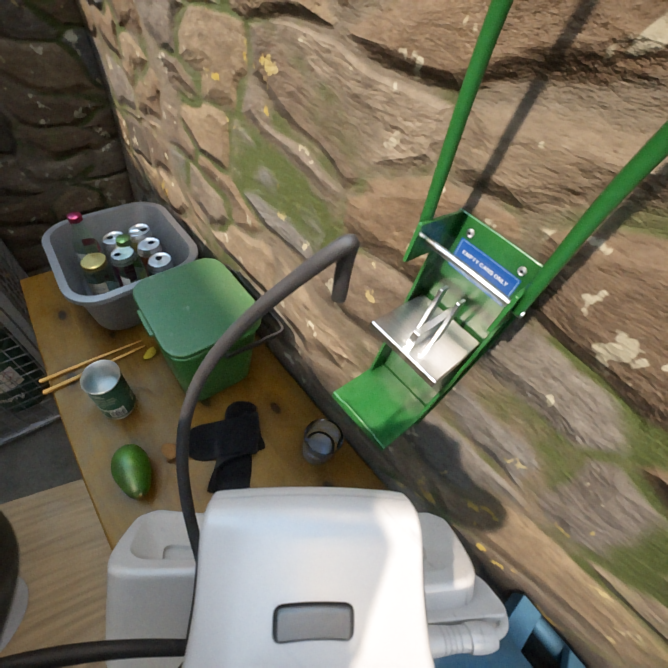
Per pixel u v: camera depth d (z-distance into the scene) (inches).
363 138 13.32
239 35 16.07
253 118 18.44
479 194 10.69
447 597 5.48
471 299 12.70
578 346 10.14
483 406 14.61
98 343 28.11
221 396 27.31
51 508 24.59
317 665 2.86
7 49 34.02
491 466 15.65
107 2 27.78
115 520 19.82
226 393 27.57
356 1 10.67
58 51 36.06
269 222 22.21
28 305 29.18
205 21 17.79
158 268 29.22
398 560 3.26
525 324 11.42
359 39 11.22
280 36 14.00
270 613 2.96
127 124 39.47
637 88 6.81
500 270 11.18
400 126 11.74
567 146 8.10
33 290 30.44
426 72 10.02
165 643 4.22
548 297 10.33
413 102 10.87
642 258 7.88
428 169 11.75
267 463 24.49
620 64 6.86
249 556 3.12
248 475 23.51
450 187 11.42
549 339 10.89
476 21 8.41
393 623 3.06
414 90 10.62
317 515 3.36
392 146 12.45
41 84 36.92
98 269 27.67
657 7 6.32
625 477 10.51
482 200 10.71
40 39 34.81
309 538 3.23
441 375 11.58
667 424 8.95
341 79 12.66
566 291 9.77
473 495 17.62
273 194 20.39
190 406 4.80
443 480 19.29
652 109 6.78
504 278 11.18
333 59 12.47
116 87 36.70
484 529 18.04
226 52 17.55
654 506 10.18
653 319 8.22
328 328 22.19
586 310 9.50
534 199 9.36
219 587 3.00
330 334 22.31
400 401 17.51
